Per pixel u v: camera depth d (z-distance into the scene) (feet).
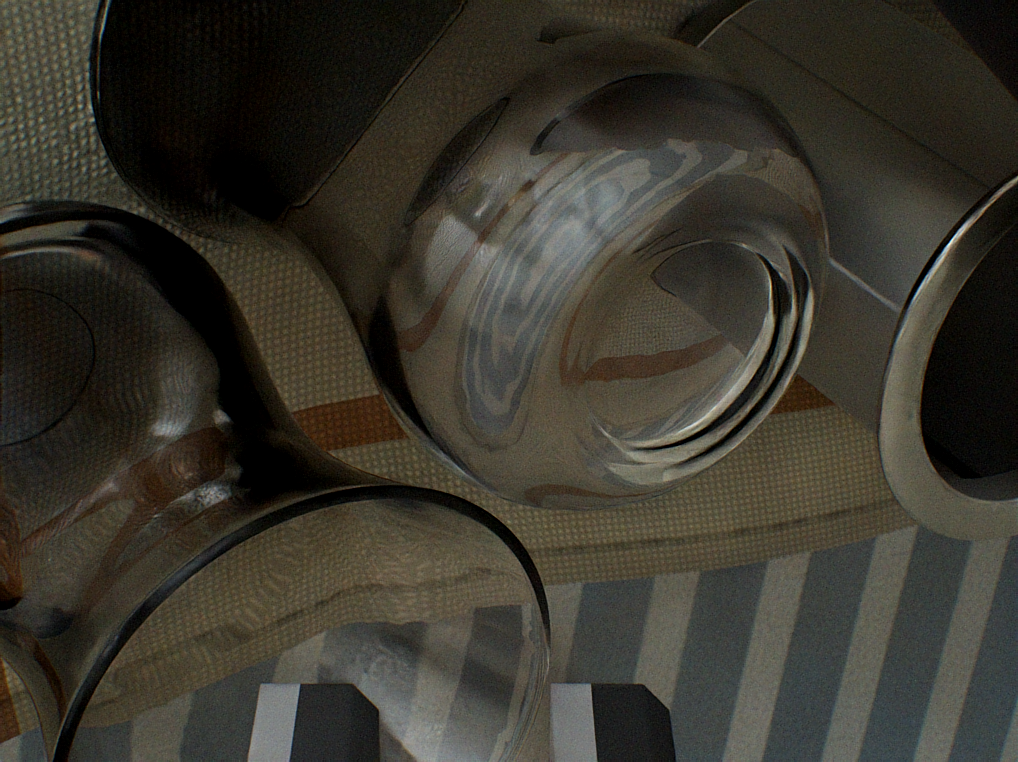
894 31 1.191
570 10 1.194
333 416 1.232
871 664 1.550
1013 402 1.224
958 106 1.130
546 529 1.343
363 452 1.252
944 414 1.225
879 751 1.596
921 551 1.524
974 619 1.584
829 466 1.440
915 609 1.548
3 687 1.202
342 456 1.246
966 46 1.343
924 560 1.530
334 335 1.210
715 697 1.487
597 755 0.622
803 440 1.419
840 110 1.150
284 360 1.201
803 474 1.432
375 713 0.653
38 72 1.062
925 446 1.193
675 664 1.454
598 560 1.376
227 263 1.158
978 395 1.233
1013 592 1.592
